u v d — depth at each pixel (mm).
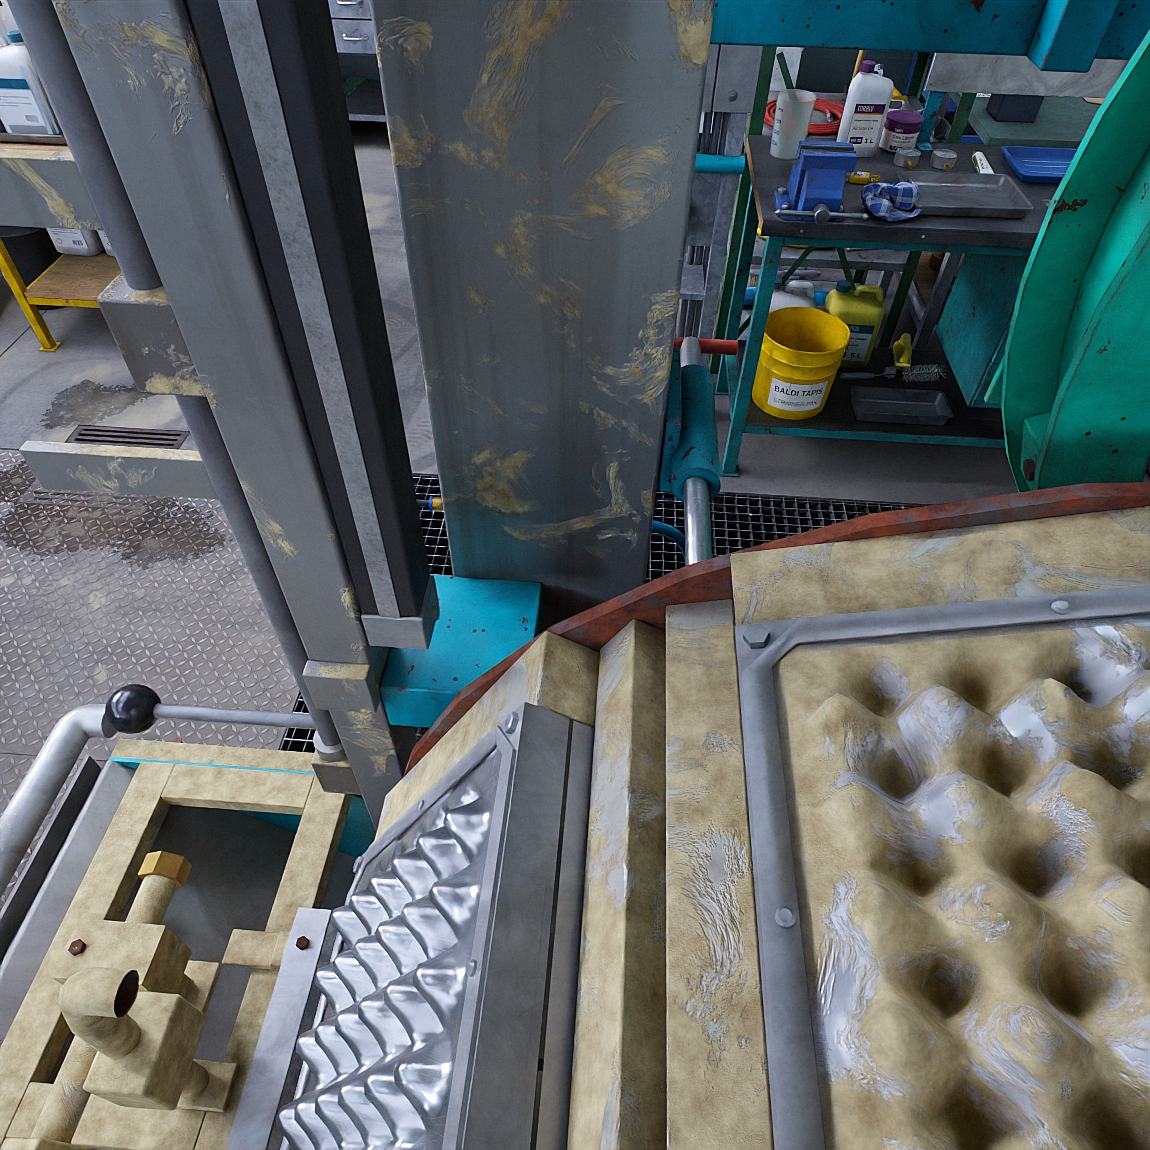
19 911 1017
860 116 2196
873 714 408
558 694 570
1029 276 670
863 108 2182
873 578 482
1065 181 617
